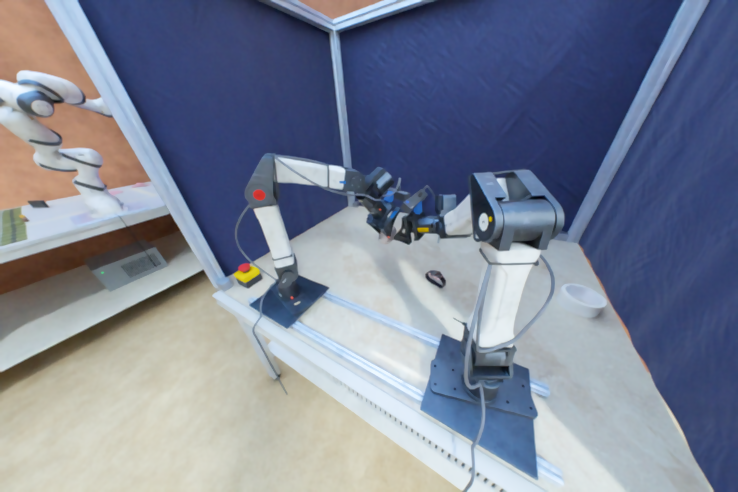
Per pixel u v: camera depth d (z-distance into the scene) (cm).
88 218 127.8
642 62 66.8
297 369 100.8
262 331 66.1
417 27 90.7
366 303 70.4
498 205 28.4
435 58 92.2
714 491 32.3
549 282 73.8
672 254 48.8
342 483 83.3
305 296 70.0
